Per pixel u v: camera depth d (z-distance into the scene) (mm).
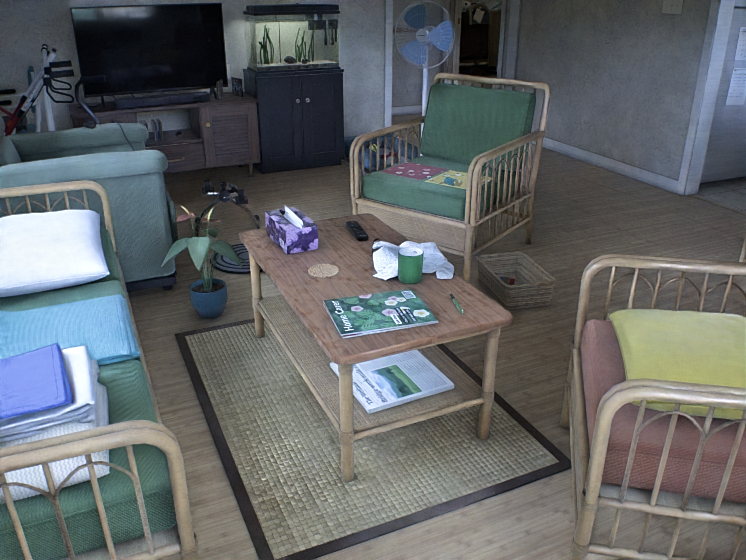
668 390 1227
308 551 1626
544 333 2649
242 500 1788
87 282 2027
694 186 4363
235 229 3746
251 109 4495
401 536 1678
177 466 1171
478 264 3043
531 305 2860
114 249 2645
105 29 4119
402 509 1760
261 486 1839
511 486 1838
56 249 2016
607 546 1437
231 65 4755
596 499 1364
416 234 3147
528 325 2711
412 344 1720
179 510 1213
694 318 1600
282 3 4733
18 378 1335
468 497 1800
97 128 3177
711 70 4019
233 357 2471
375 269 2141
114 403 1497
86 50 4120
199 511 1755
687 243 3562
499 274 3054
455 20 6602
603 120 4921
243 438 2034
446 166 3401
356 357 1660
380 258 2142
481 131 3364
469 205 2903
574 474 1658
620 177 4759
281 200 4236
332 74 4689
